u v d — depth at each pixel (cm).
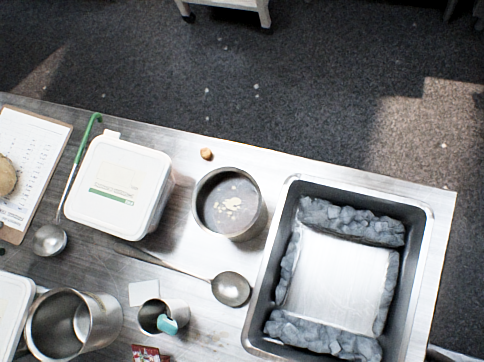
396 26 190.4
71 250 93.8
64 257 93.7
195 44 207.0
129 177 83.8
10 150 102.5
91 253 92.8
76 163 94.1
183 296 86.9
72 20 224.1
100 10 222.4
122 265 90.9
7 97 107.0
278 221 71.8
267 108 192.1
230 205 78.9
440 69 182.0
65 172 98.8
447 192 82.5
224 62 201.7
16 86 220.4
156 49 210.3
